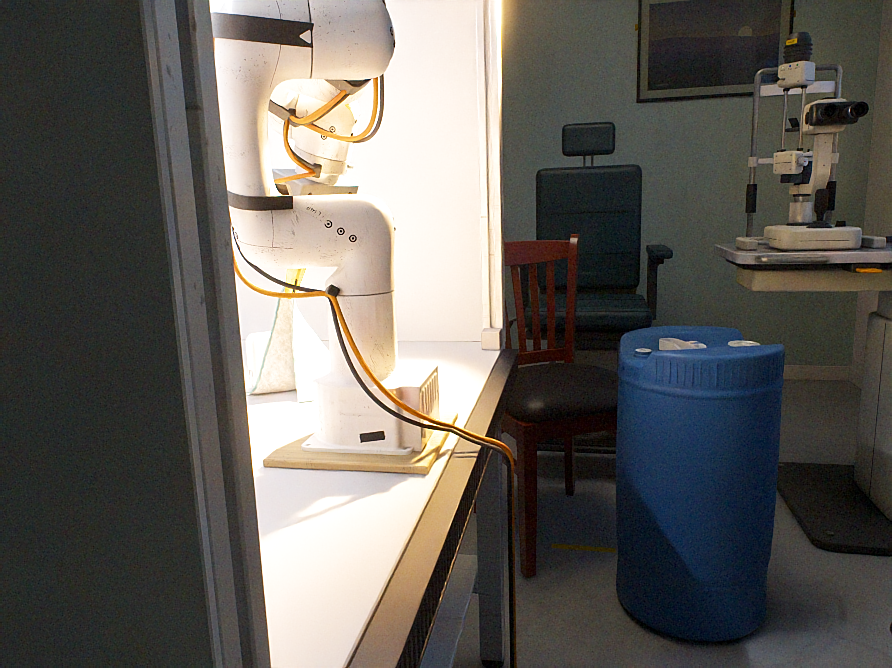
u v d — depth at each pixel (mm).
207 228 263
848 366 3483
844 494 2134
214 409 264
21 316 251
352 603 480
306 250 715
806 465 2369
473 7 1239
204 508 257
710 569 1440
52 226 241
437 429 751
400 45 1277
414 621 463
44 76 230
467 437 766
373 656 428
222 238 269
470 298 1346
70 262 242
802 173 1972
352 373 698
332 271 1391
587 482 2356
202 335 255
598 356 2755
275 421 895
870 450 2082
